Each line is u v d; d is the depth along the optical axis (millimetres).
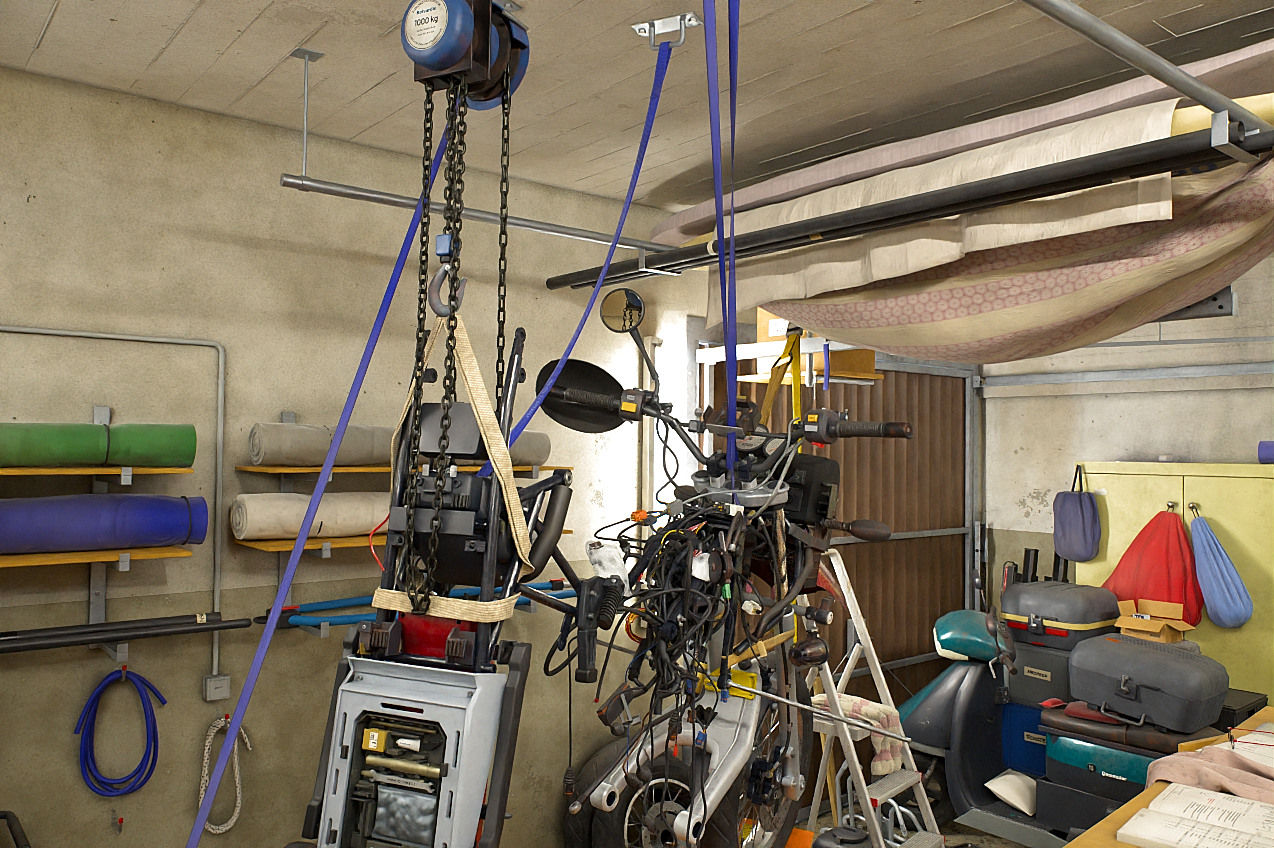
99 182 2859
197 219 3031
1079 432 5407
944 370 5572
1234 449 4800
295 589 3213
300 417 3230
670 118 3074
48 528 2554
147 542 2728
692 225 3712
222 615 3065
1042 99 2874
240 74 2744
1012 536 5704
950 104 2923
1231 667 4388
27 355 2738
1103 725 3875
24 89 2741
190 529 2783
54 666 2772
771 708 2687
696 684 2210
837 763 4983
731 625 2282
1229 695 4146
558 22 2386
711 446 4388
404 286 3474
